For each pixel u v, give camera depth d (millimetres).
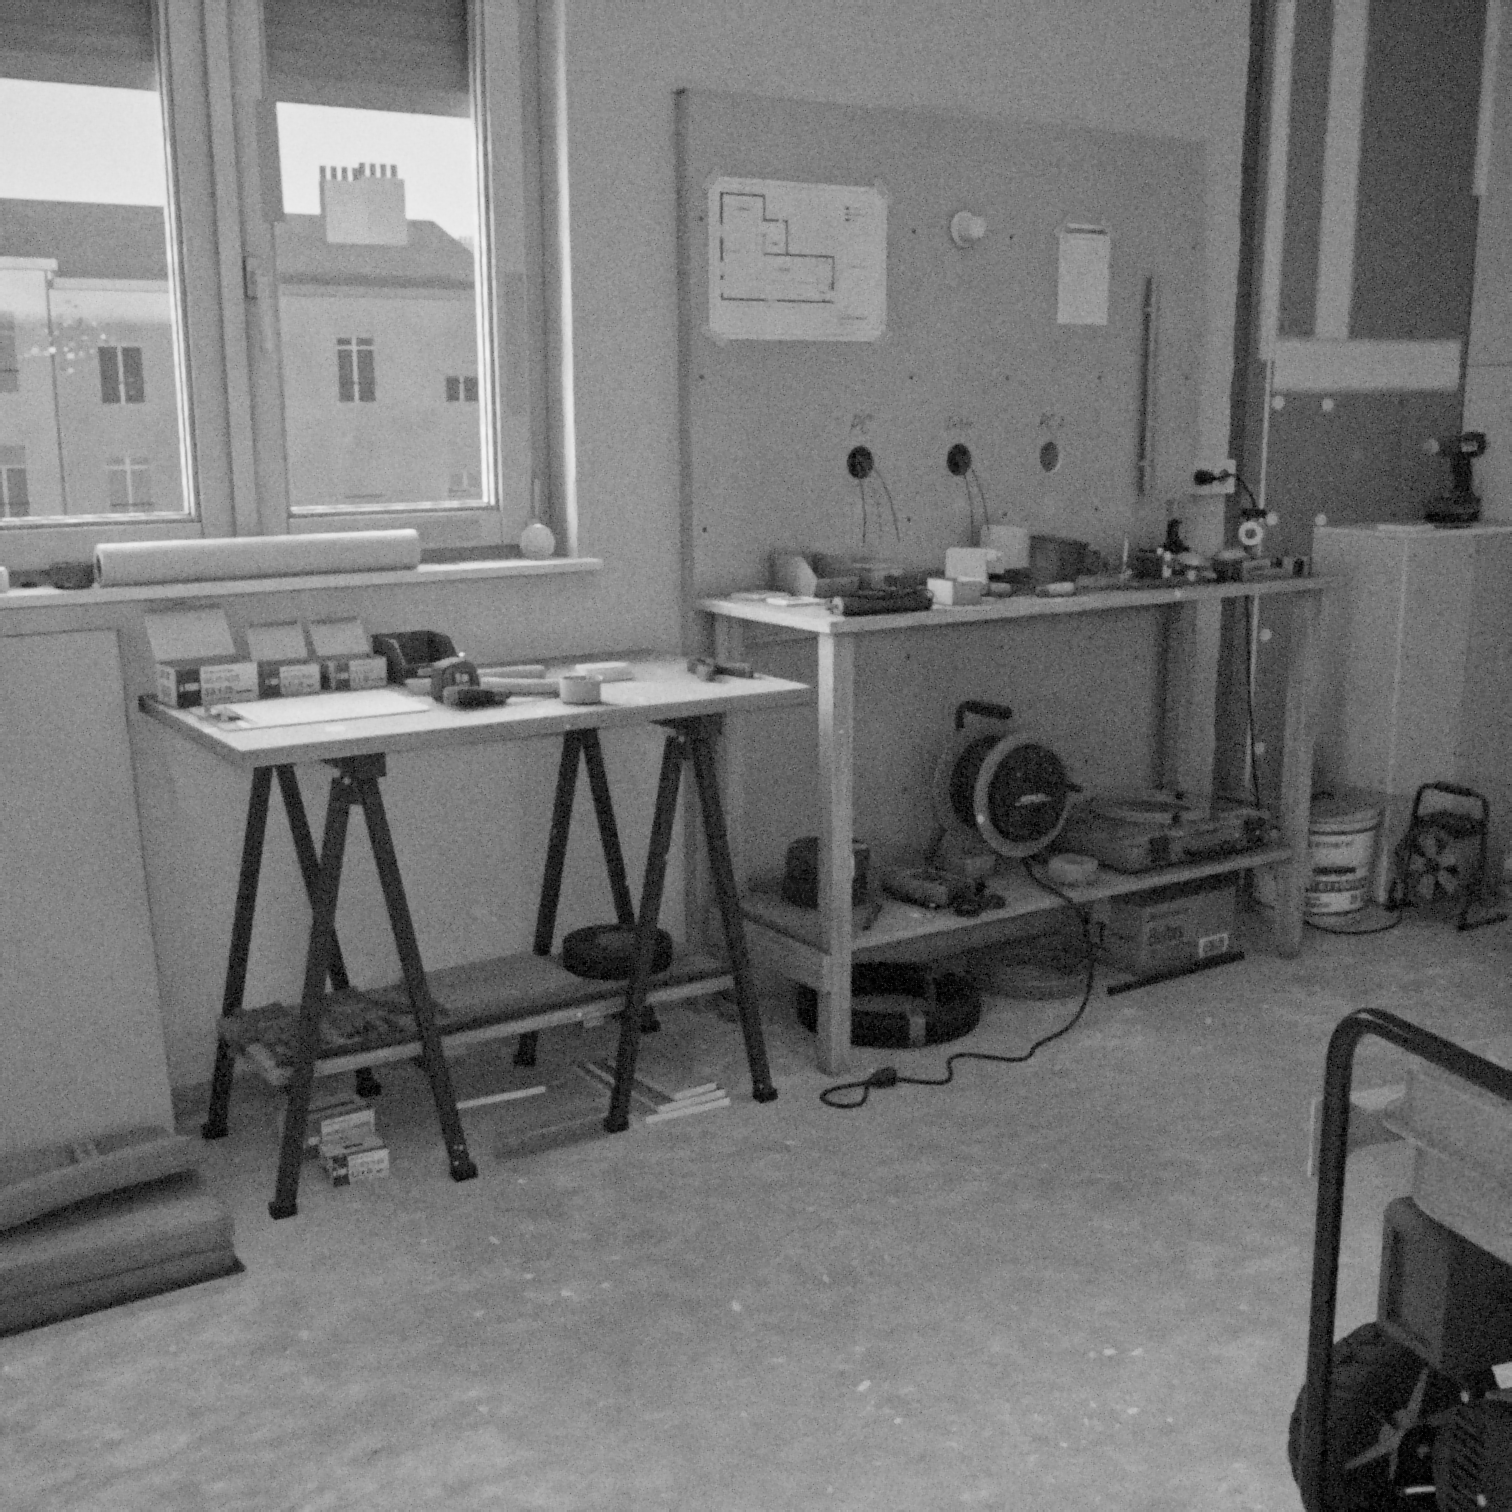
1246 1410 2210
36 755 2823
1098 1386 2265
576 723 2773
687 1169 2905
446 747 3286
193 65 2922
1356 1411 1884
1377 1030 1676
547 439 3405
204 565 2962
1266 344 4213
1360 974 3865
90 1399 2245
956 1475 2080
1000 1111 3135
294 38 3096
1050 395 3859
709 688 2992
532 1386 2271
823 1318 2435
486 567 3221
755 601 3376
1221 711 4426
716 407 3404
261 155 3004
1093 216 3840
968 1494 2044
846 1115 3121
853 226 3505
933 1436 2158
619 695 2926
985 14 3675
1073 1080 3275
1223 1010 3643
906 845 3849
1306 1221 2714
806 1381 2279
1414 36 4305
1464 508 4483
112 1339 2388
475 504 3338
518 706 2826
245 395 3042
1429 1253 1741
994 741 3661
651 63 3281
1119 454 3999
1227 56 4065
